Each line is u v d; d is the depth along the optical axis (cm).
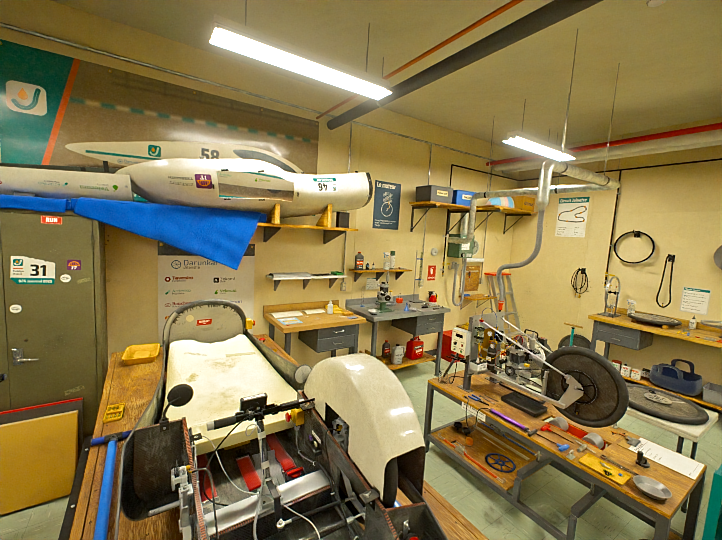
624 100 340.8
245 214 273.5
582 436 209.7
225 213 264.4
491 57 274.0
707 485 255.8
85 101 249.2
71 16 240.7
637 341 385.7
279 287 352.3
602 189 306.6
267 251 340.5
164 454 107.9
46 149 241.0
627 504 211.4
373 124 392.7
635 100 339.4
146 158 273.9
